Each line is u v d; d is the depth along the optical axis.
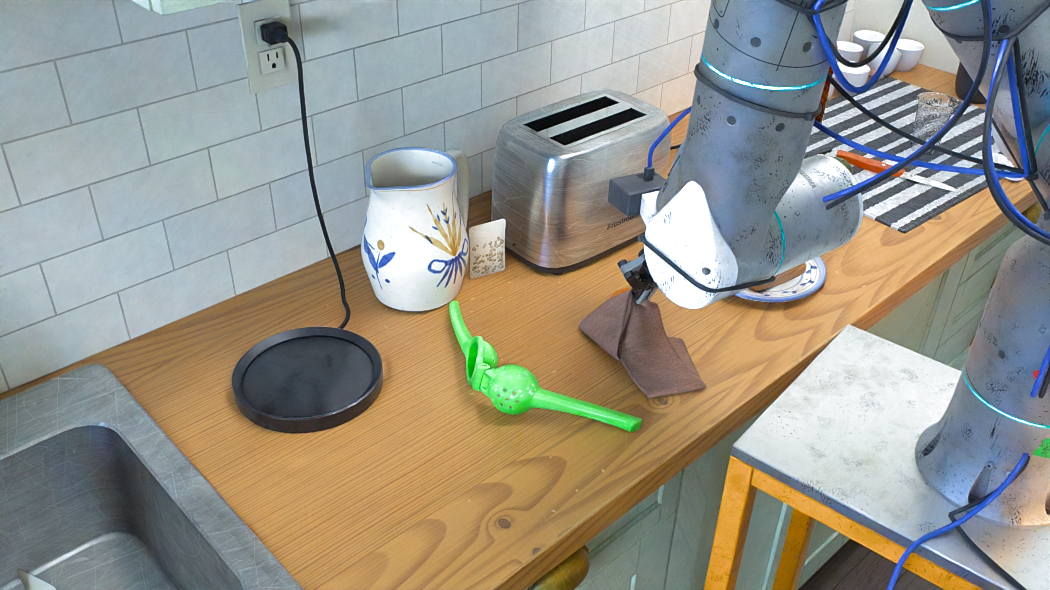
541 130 1.388
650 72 1.755
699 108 0.794
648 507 1.208
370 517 0.992
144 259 1.196
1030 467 0.924
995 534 0.941
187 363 1.196
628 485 1.037
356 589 0.916
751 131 0.768
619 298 1.234
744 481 1.051
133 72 1.083
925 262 1.430
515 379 1.093
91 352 1.201
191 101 1.148
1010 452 0.923
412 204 1.203
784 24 0.708
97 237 1.139
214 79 1.156
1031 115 0.825
